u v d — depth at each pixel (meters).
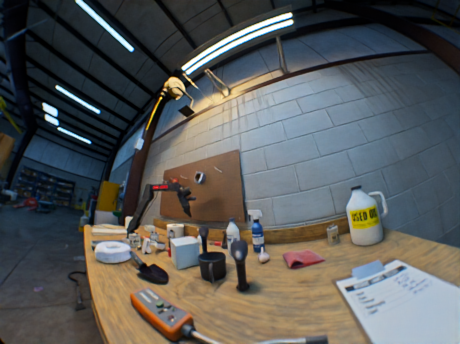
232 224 0.582
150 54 2.668
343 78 0.866
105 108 3.507
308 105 0.925
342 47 1.193
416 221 0.276
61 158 3.066
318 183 0.681
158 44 2.540
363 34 1.132
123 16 1.363
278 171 0.828
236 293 0.213
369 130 0.628
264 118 1.062
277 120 0.997
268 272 0.315
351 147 0.658
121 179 2.430
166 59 3.078
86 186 4.418
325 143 0.754
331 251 0.348
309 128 0.848
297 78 1.099
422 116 0.408
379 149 0.555
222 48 0.911
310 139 0.814
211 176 1.023
